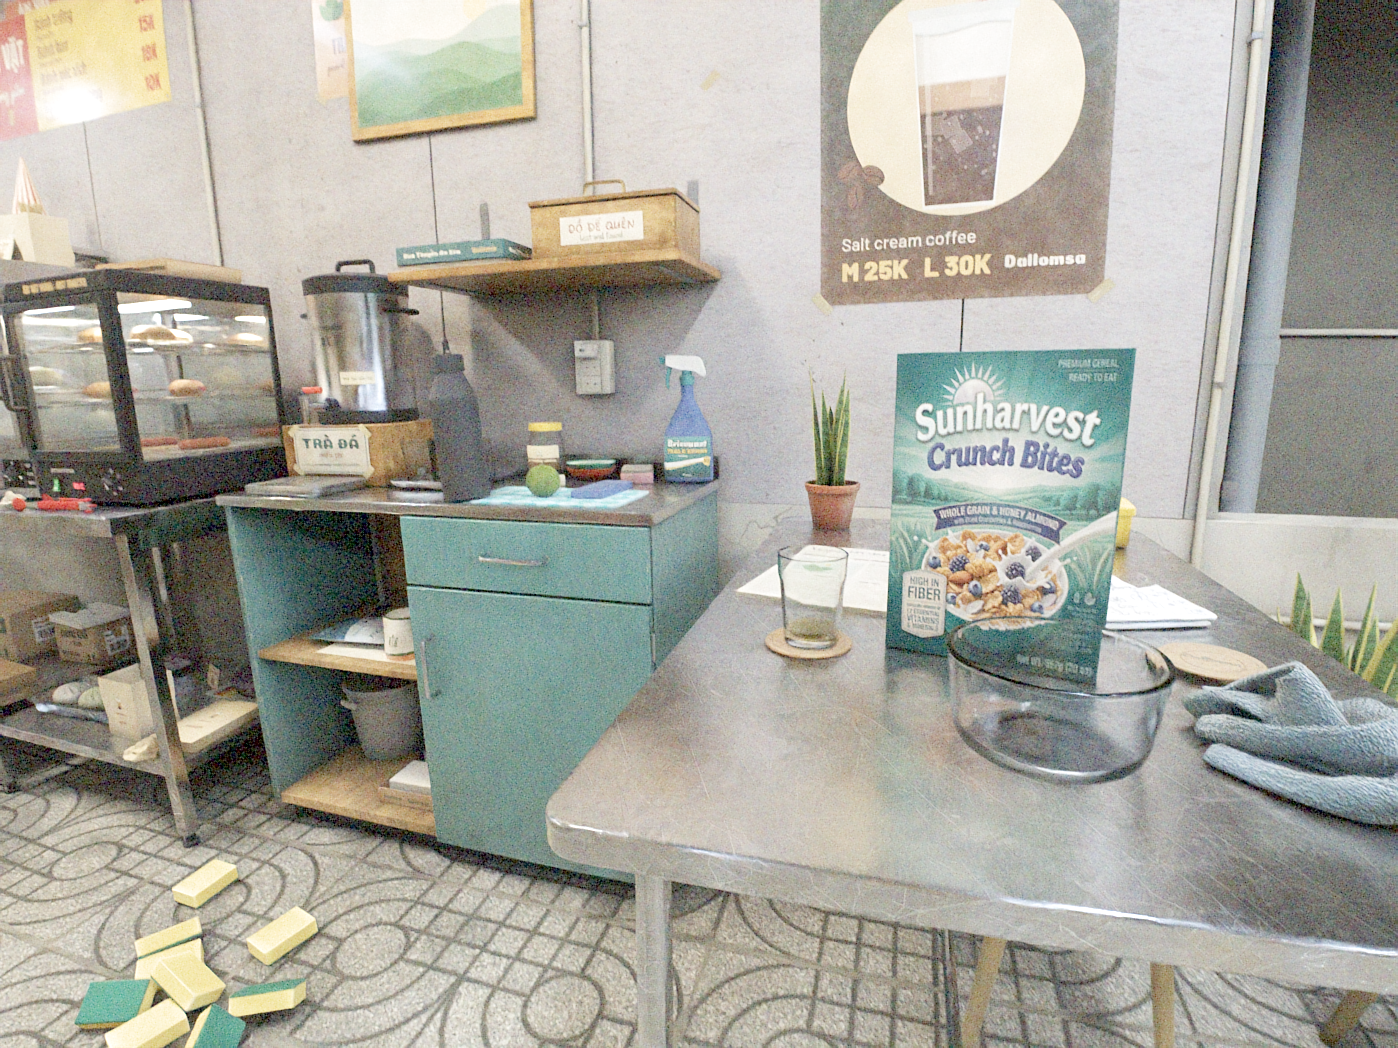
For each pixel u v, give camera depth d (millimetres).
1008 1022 1082
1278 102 1765
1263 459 2023
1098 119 1235
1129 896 365
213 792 1747
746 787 478
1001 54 1258
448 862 1489
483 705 1341
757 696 617
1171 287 1260
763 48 1376
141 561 1404
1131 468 1344
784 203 1428
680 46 1421
